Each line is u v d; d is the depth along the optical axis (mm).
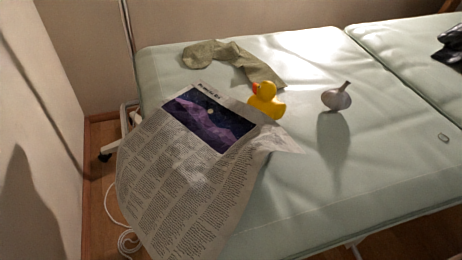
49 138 868
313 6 1364
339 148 528
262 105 538
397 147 540
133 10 1101
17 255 578
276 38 799
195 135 525
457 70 747
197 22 1227
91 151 1297
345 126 571
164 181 467
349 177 484
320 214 436
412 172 501
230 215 397
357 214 446
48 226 742
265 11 1298
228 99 590
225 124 547
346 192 462
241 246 396
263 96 522
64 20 1047
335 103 568
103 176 1211
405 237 1116
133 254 1000
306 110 596
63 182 915
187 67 673
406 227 1146
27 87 781
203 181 455
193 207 425
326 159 509
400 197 471
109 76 1277
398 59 783
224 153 488
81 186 1106
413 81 731
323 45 791
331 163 503
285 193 455
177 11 1162
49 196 784
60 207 848
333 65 724
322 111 598
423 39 861
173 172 470
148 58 694
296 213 431
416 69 747
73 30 1083
